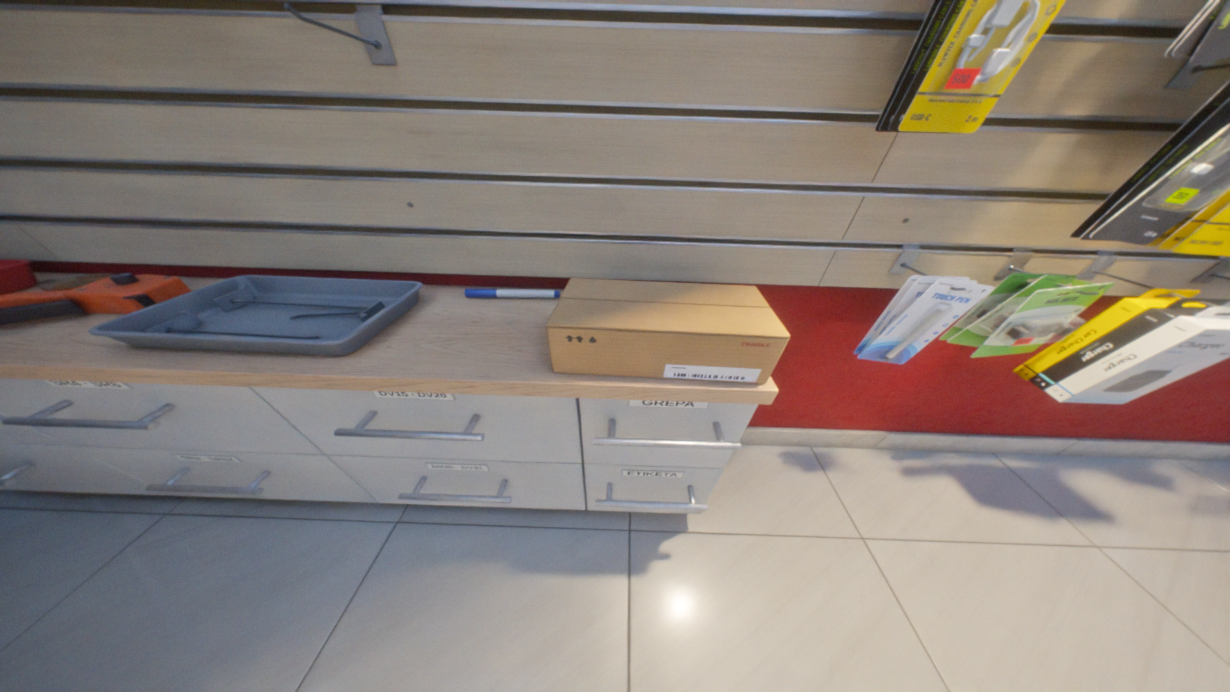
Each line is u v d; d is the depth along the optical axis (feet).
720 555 2.115
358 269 1.749
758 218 1.514
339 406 1.401
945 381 2.313
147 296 1.454
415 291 1.564
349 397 1.357
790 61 1.143
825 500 2.457
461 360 1.270
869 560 2.113
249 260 1.729
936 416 2.588
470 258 1.689
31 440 1.667
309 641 1.714
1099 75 1.148
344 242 1.646
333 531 2.178
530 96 1.228
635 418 1.406
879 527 2.294
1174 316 1.304
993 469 2.727
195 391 1.356
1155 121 1.231
